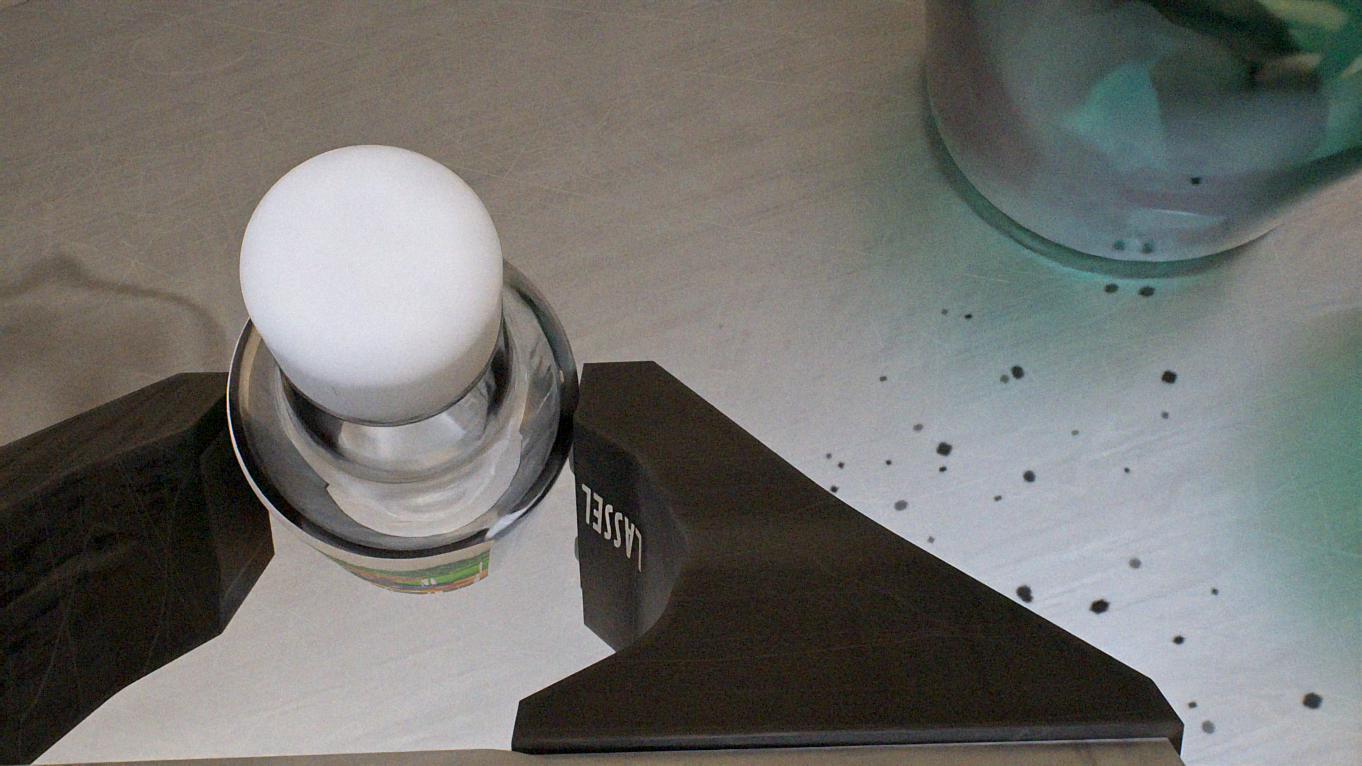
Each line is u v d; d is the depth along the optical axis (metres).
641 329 0.413
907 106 0.436
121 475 0.121
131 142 0.448
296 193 0.085
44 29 0.467
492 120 0.443
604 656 0.377
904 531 0.385
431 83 0.450
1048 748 0.072
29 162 0.447
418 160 0.088
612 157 0.436
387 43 0.457
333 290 0.083
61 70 0.460
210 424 0.134
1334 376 0.395
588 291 0.418
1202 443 0.390
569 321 0.415
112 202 0.440
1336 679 0.364
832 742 0.073
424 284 0.084
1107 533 0.382
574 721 0.075
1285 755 0.358
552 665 0.377
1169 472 0.387
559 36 0.454
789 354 0.407
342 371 0.084
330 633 0.384
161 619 0.128
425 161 0.088
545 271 0.422
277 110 0.449
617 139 0.438
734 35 0.450
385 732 0.373
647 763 0.072
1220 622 0.371
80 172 0.444
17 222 0.439
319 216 0.084
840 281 0.415
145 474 0.124
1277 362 0.398
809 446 0.396
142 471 0.123
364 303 0.083
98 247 0.434
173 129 0.449
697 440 0.121
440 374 0.087
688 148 0.435
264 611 0.387
